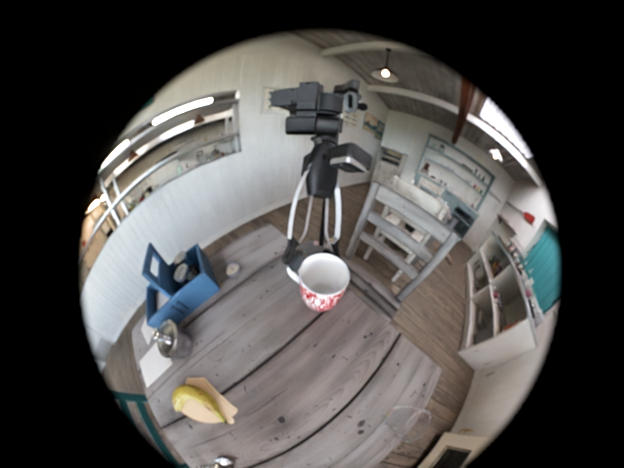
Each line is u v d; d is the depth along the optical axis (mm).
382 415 149
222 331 226
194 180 790
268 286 302
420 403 152
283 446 102
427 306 1135
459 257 1776
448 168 1570
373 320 274
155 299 186
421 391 170
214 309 250
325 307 238
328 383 195
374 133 1981
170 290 178
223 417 112
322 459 86
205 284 233
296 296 295
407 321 1037
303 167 217
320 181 195
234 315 251
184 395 98
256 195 1524
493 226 1288
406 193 728
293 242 210
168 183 548
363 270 742
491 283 752
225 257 338
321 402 171
